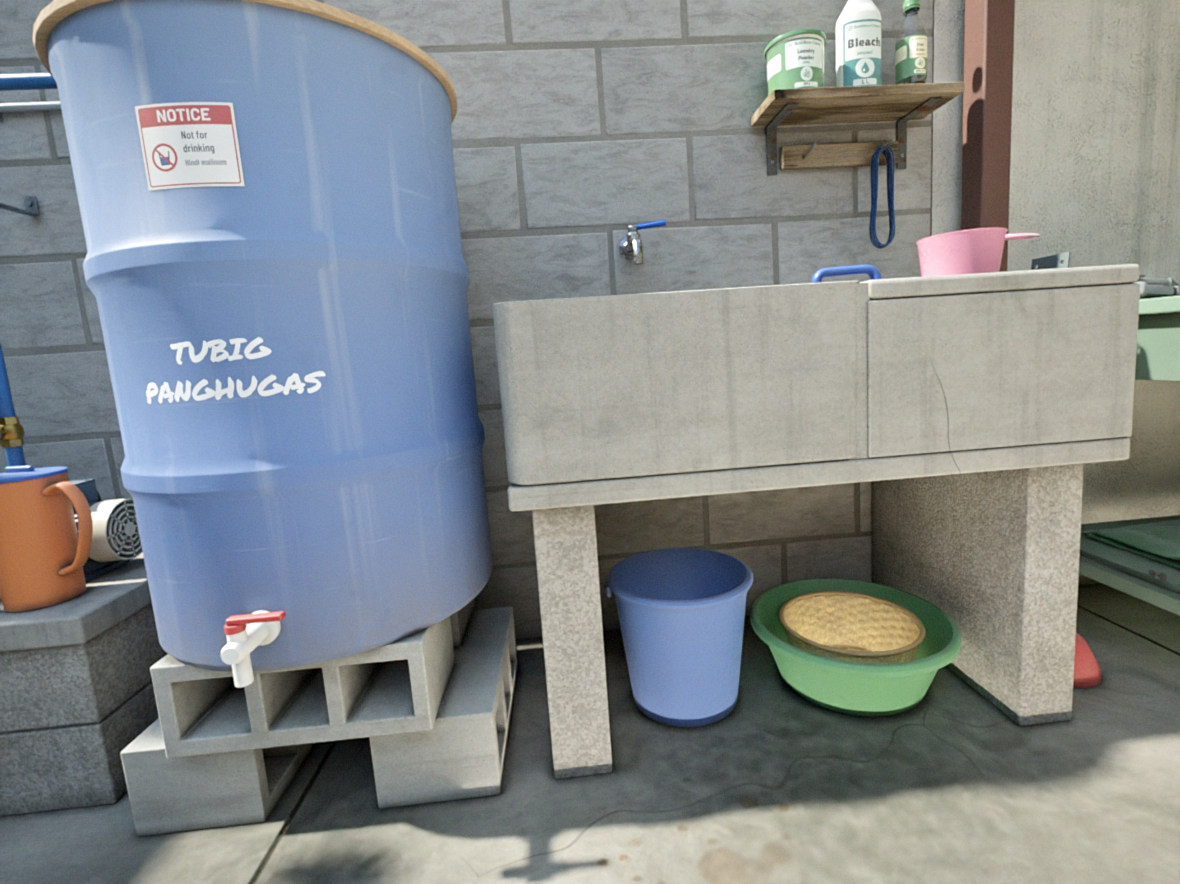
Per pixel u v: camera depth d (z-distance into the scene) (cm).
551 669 94.3
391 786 92.8
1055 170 140.1
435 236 91.0
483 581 103.6
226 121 71.3
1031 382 88.6
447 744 92.5
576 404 83.9
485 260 133.2
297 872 82.2
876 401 87.2
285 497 78.0
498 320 82.3
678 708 107.1
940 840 80.6
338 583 81.5
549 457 84.6
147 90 70.1
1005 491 101.5
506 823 88.7
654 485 86.3
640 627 106.3
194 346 74.3
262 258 73.4
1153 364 107.2
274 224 74.1
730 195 135.2
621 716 112.8
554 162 131.4
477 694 97.8
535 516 90.7
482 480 106.9
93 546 107.0
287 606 79.7
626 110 131.1
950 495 116.3
